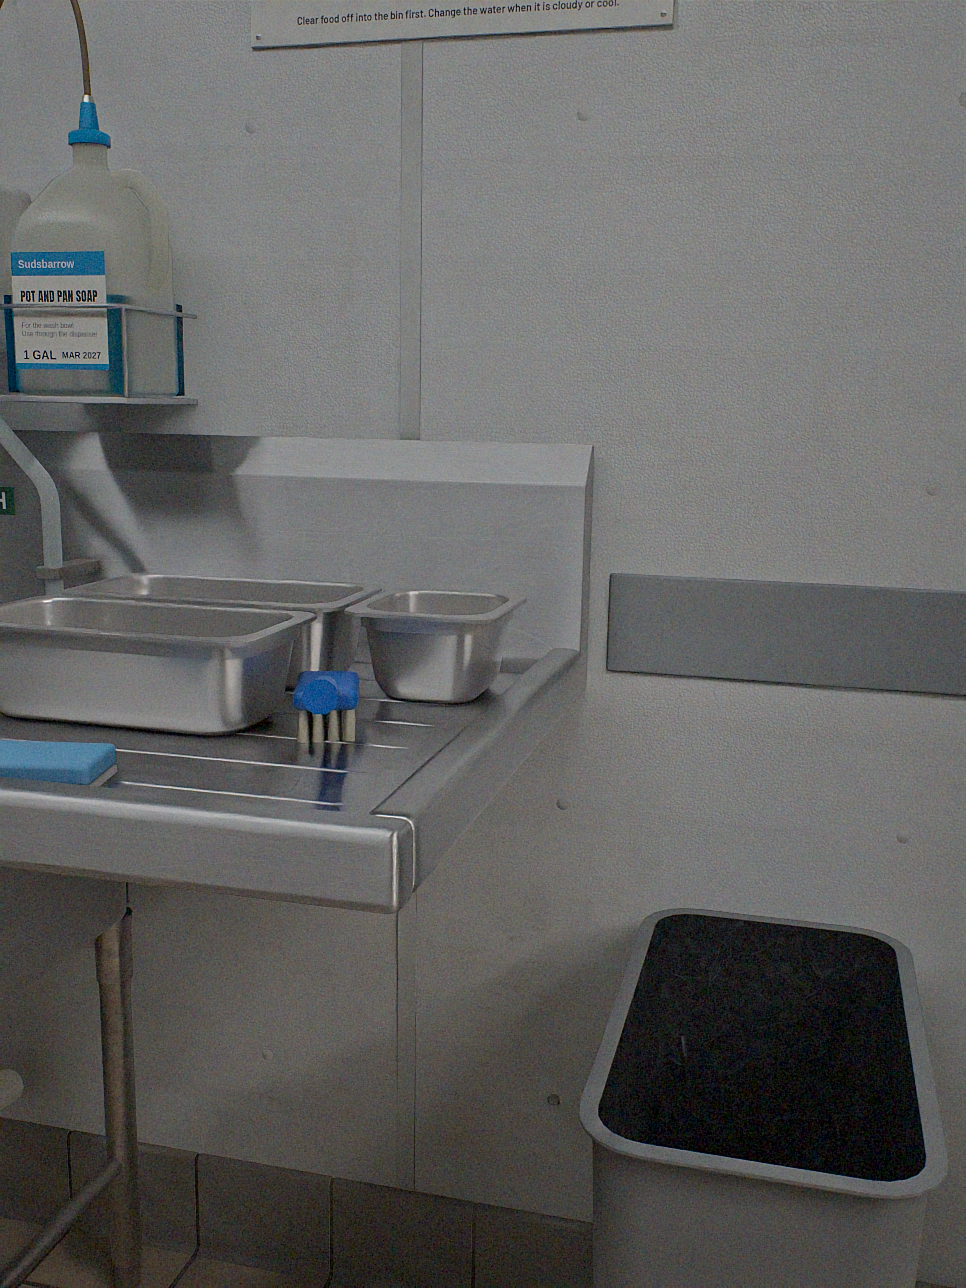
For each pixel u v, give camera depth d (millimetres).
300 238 1507
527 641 1472
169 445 1571
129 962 1630
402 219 1470
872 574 1412
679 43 1362
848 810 1467
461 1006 1641
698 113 1370
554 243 1433
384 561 1498
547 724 1288
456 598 1405
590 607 1500
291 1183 1744
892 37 1309
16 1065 1842
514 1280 1682
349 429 1536
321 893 844
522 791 1565
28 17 1543
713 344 1410
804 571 1430
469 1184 1687
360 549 1503
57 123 1558
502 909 1601
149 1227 1820
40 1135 1840
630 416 1447
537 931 1594
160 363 1494
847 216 1351
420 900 1628
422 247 1472
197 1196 1791
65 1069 1821
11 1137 1854
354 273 1498
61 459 1592
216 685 1127
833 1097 1482
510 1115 1652
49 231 1506
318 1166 1742
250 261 1528
